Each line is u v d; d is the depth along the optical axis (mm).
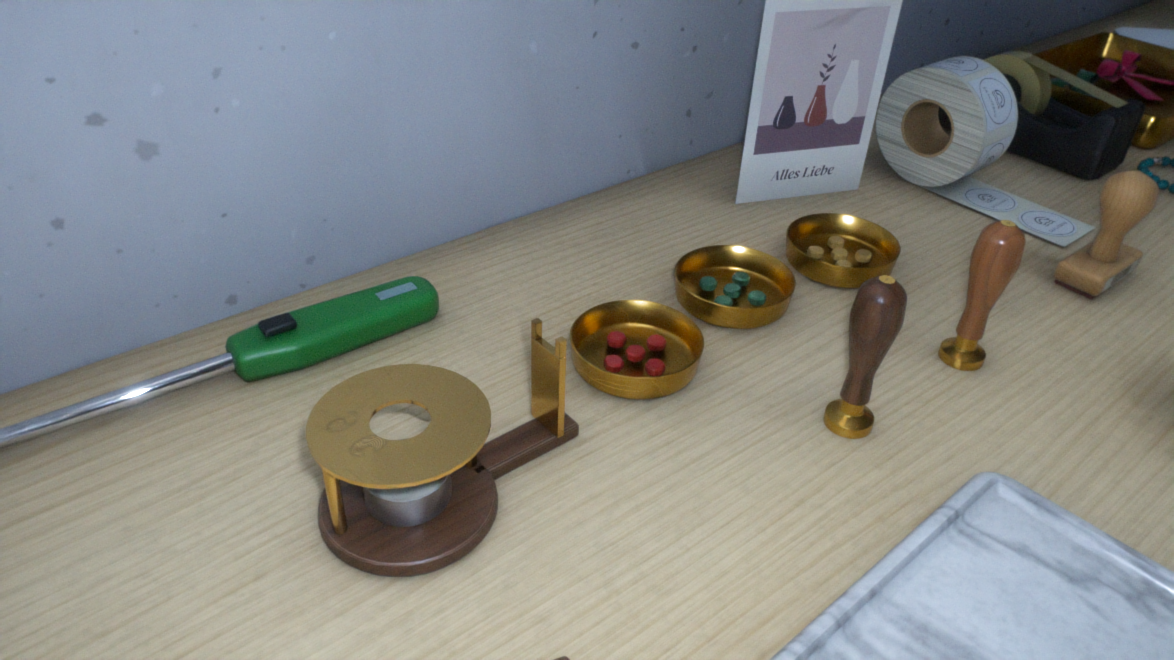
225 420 443
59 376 467
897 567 366
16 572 363
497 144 590
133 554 373
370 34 495
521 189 623
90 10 402
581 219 630
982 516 396
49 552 372
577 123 628
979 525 391
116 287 470
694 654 344
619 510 404
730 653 345
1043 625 349
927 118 703
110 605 352
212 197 480
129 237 462
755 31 705
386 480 339
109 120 429
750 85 733
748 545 390
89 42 408
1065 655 338
